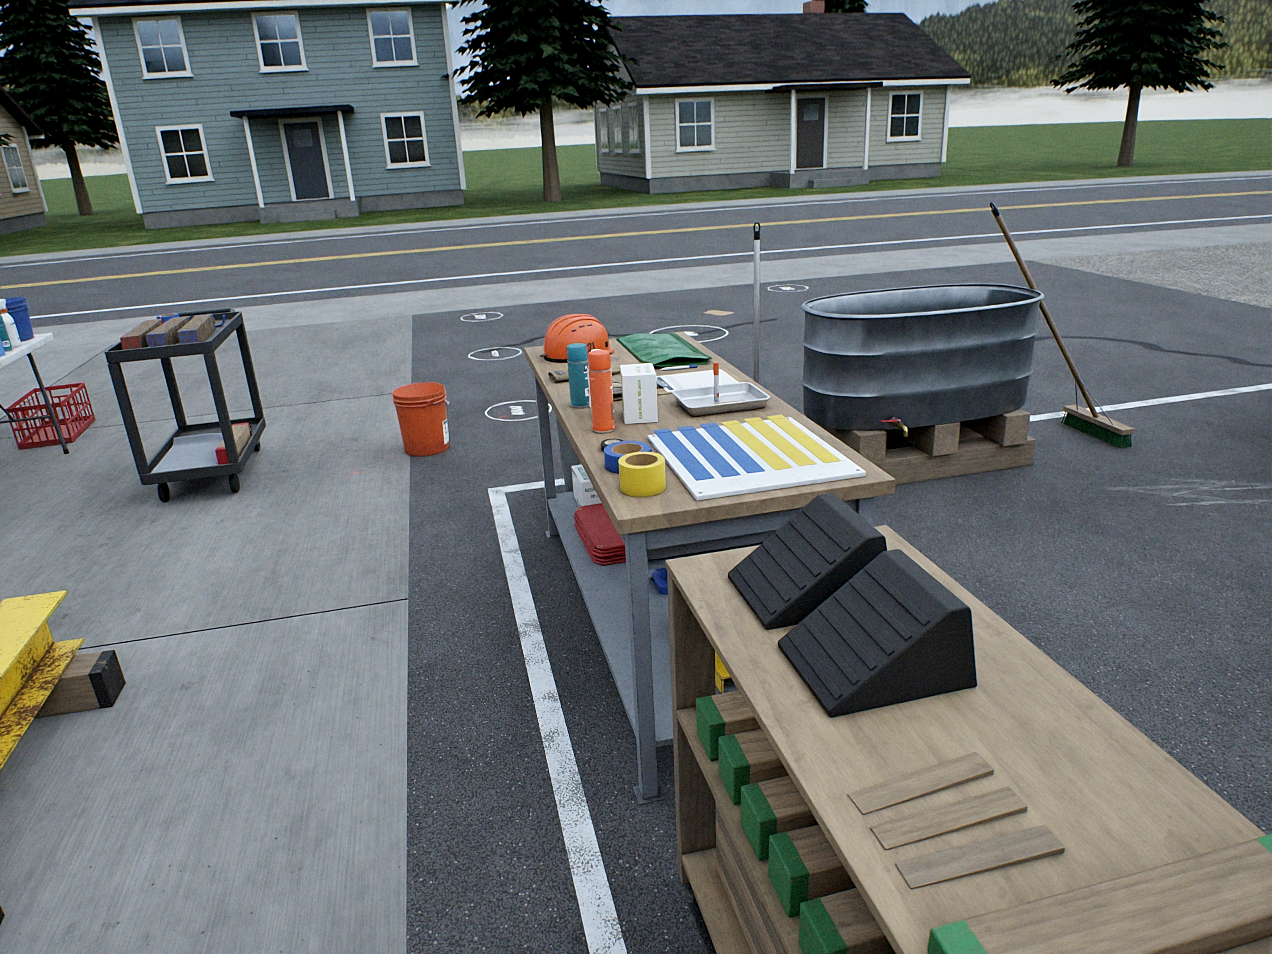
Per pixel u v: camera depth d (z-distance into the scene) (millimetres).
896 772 1122
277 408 5930
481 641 3030
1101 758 1123
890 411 3983
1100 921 850
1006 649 1369
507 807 2264
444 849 2136
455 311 9029
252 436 4741
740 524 2037
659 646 2613
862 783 1107
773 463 2145
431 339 7784
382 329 8333
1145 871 904
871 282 9482
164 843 2187
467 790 2331
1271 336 6519
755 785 1459
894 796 1077
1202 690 2562
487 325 8250
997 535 3601
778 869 1324
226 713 2699
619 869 2052
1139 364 5939
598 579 3027
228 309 4905
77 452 5246
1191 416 4878
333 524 4039
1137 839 992
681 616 1721
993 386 4058
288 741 2557
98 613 3337
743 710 1651
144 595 3461
